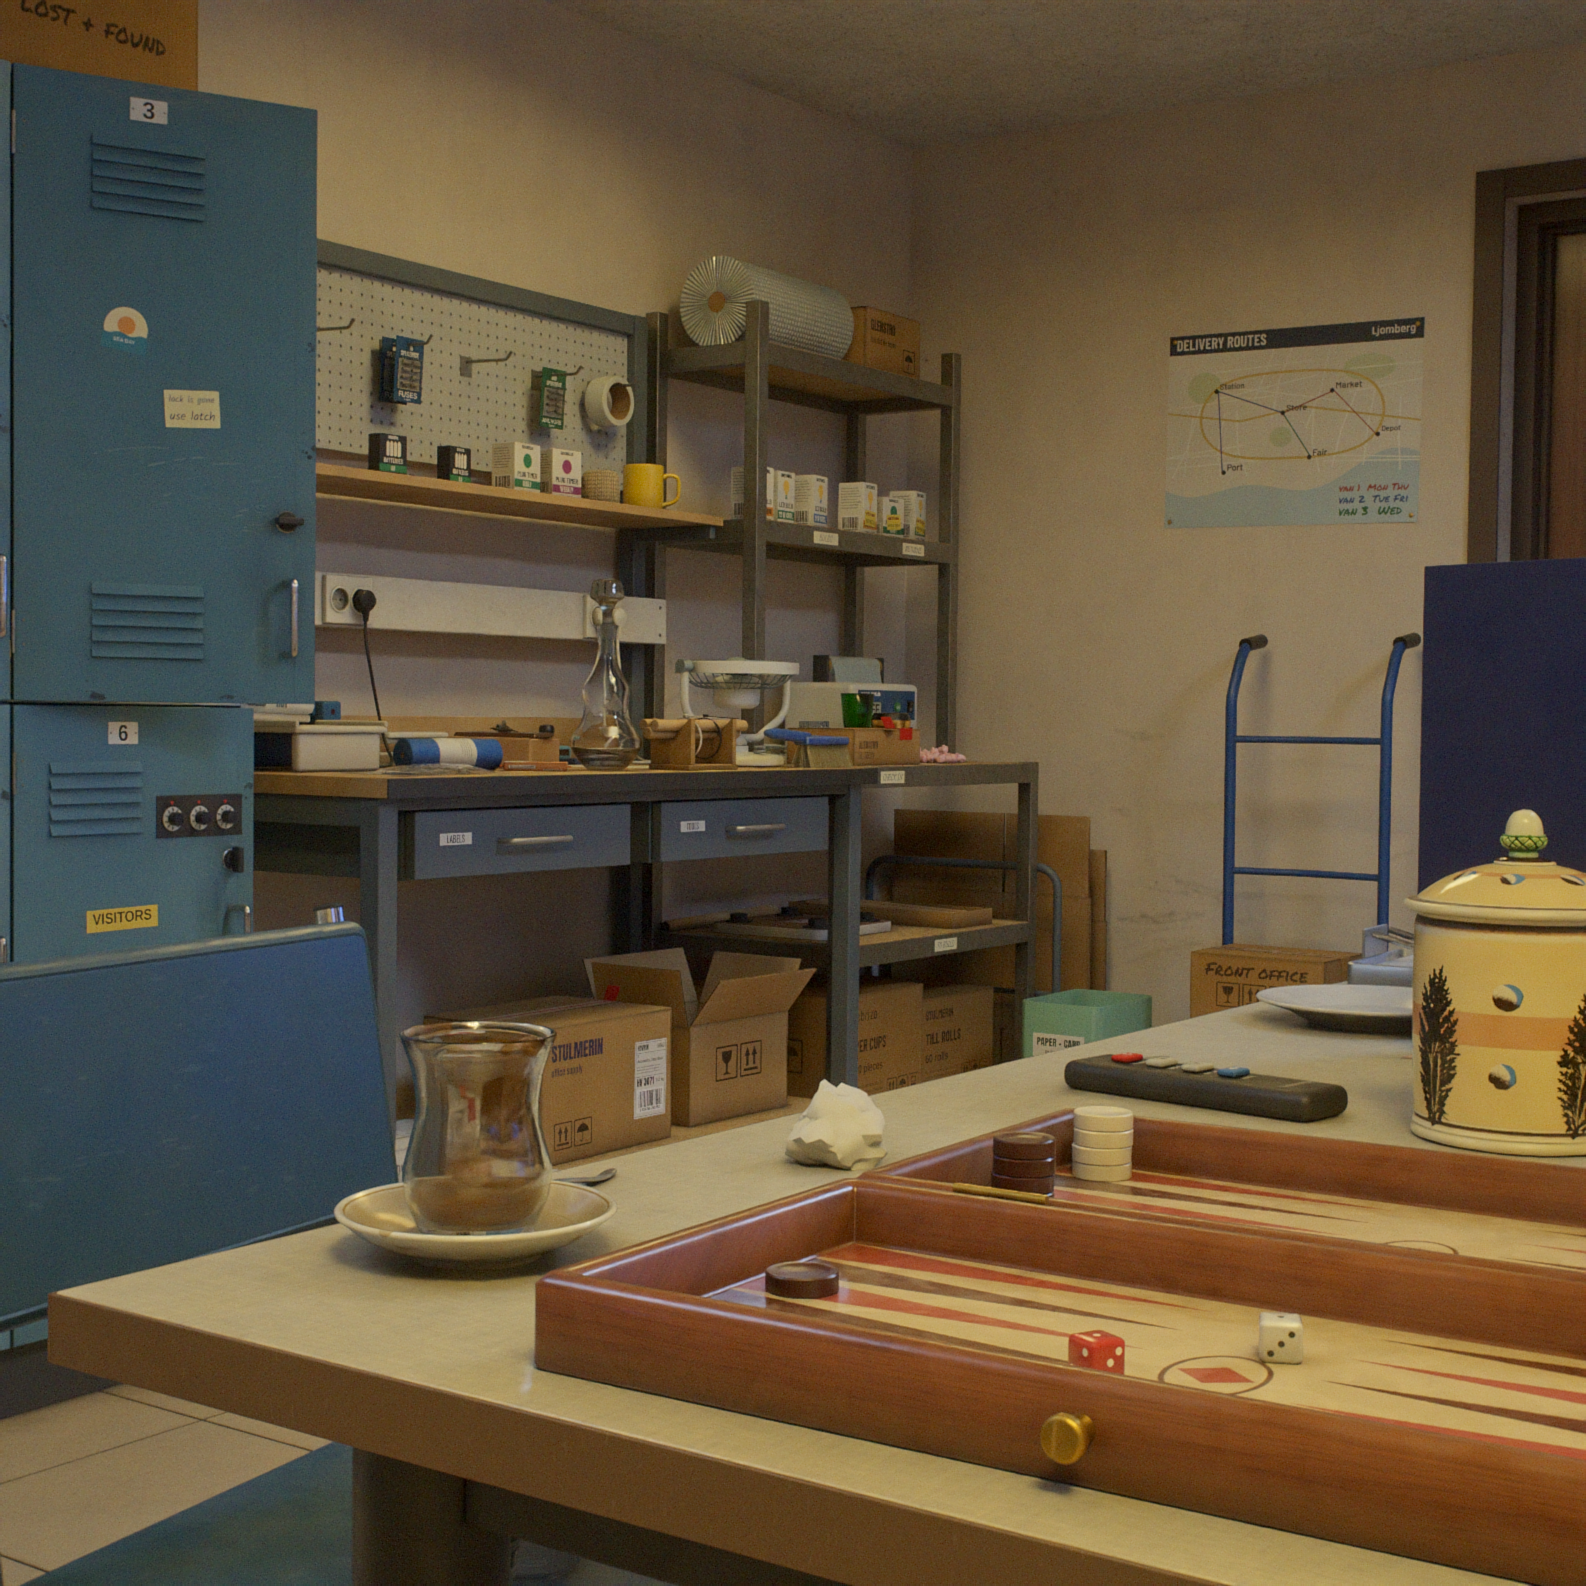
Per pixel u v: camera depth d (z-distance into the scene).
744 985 4.147
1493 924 1.129
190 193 3.048
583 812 3.712
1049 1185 0.951
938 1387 0.656
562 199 4.509
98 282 2.990
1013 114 5.242
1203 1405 0.612
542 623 4.326
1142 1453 0.621
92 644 3.003
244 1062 1.410
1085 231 5.302
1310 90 4.976
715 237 4.927
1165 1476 0.617
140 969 1.339
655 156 4.748
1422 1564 0.578
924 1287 0.820
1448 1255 0.779
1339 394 4.952
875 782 4.354
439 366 4.185
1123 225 5.245
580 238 4.558
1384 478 4.897
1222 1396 0.613
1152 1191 0.993
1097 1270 0.832
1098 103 5.139
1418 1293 0.766
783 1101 4.350
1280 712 5.048
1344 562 4.955
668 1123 4.019
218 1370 0.777
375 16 4.075
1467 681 1.433
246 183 3.088
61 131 2.958
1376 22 4.521
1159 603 5.213
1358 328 4.923
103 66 3.150
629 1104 3.921
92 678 3.005
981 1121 1.207
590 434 4.545
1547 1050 1.121
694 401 4.883
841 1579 0.629
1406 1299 0.769
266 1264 0.876
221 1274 0.860
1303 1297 0.789
